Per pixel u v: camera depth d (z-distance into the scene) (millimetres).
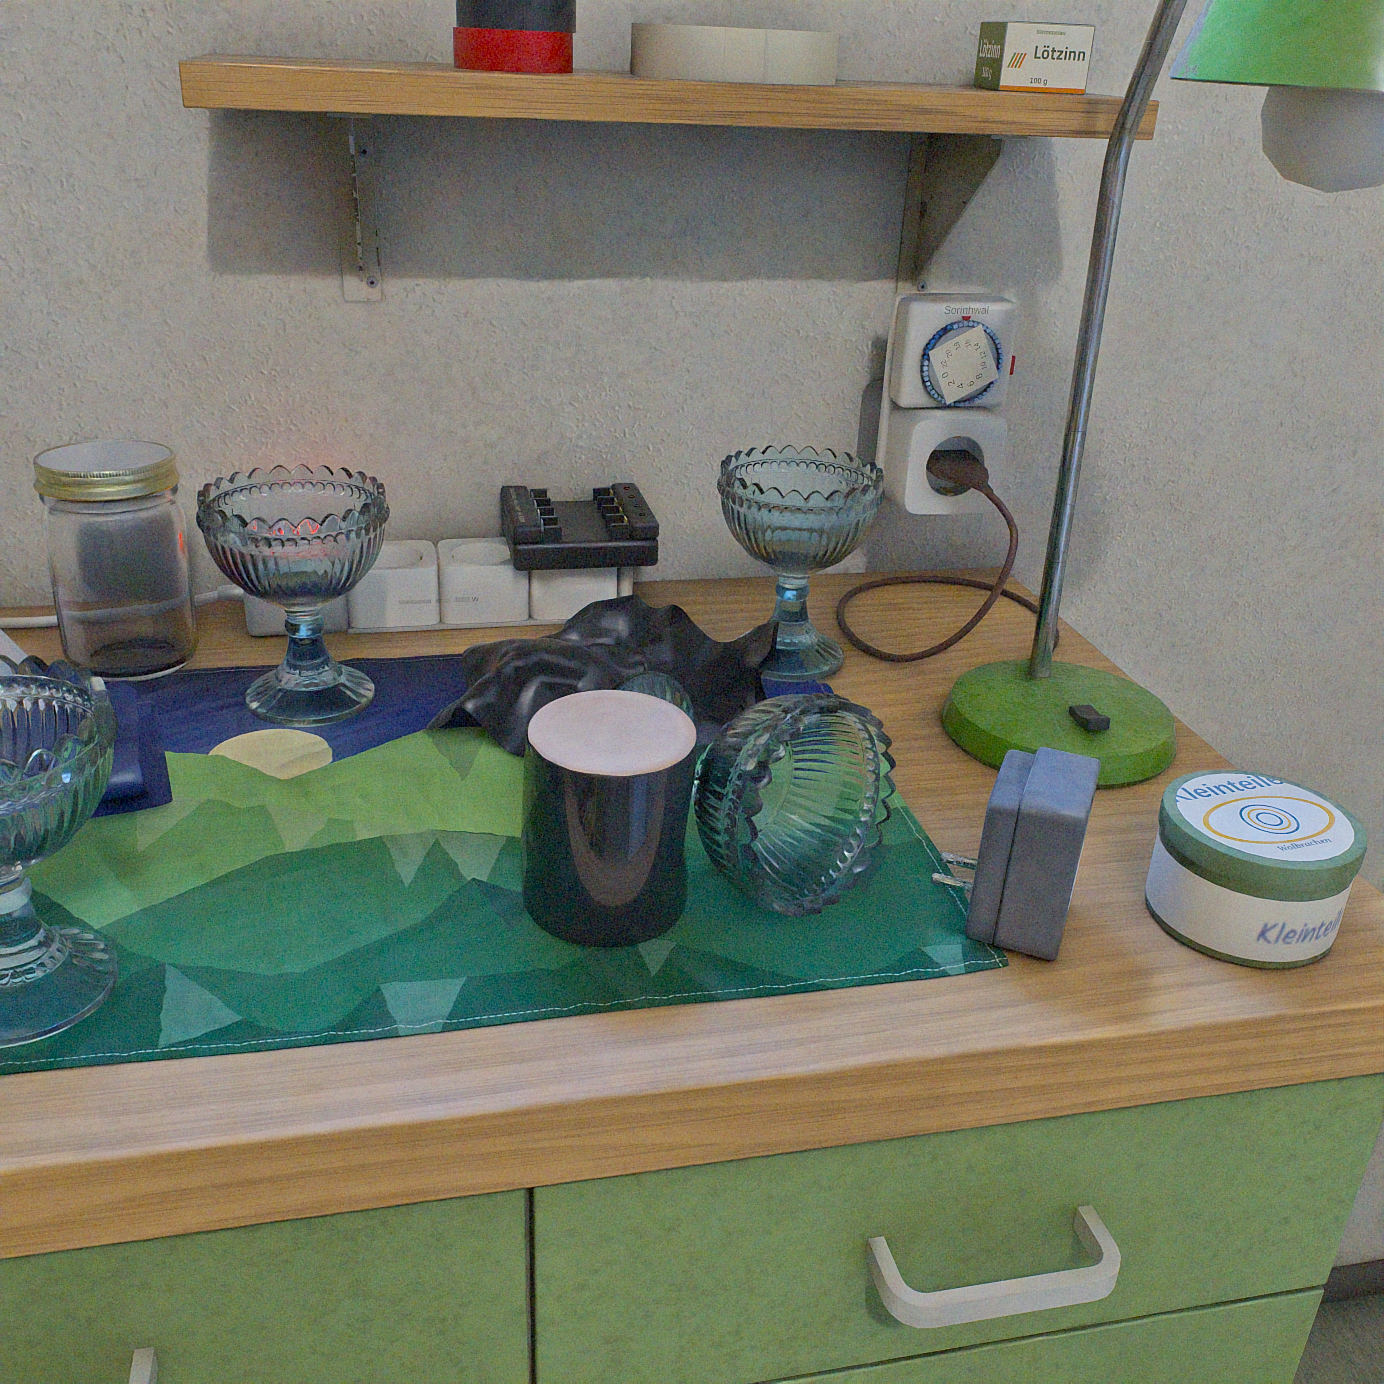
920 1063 511
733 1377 590
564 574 849
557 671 723
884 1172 554
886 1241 573
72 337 793
